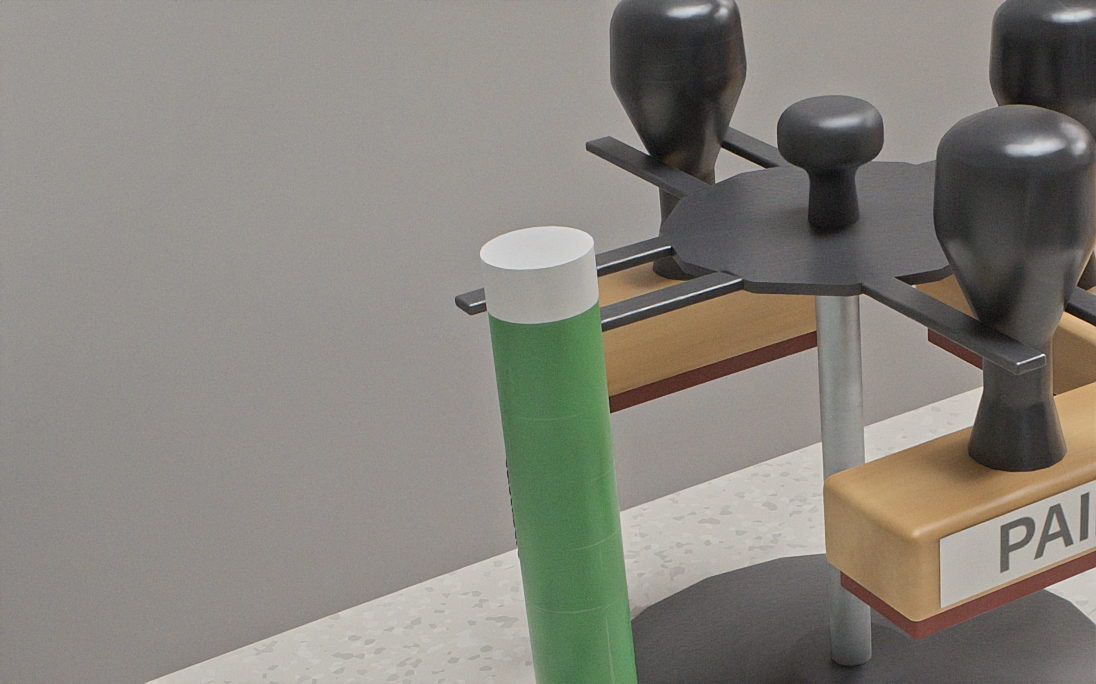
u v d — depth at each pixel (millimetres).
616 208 594
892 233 351
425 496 600
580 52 565
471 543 616
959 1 630
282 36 514
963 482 327
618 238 599
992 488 325
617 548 318
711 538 472
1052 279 309
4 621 540
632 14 373
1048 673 406
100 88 493
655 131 384
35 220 498
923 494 325
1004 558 326
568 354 296
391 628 447
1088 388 353
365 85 534
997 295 312
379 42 530
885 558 322
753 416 656
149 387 536
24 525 532
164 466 548
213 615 576
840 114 343
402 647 441
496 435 605
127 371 530
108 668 564
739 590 440
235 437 557
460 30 542
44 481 530
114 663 565
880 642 410
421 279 569
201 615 574
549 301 290
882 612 333
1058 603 432
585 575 315
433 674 431
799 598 431
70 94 489
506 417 304
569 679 324
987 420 329
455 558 615
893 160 643
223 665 439
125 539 551
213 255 530
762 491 489
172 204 518
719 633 422
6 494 525
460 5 539
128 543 552
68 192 500
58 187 498
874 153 347
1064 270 309
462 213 567
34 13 475
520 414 301
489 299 294
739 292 401
